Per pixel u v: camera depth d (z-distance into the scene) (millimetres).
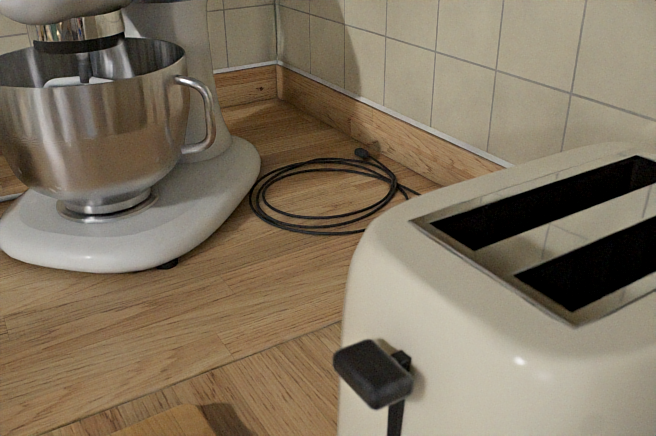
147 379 493
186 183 729
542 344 232
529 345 232
